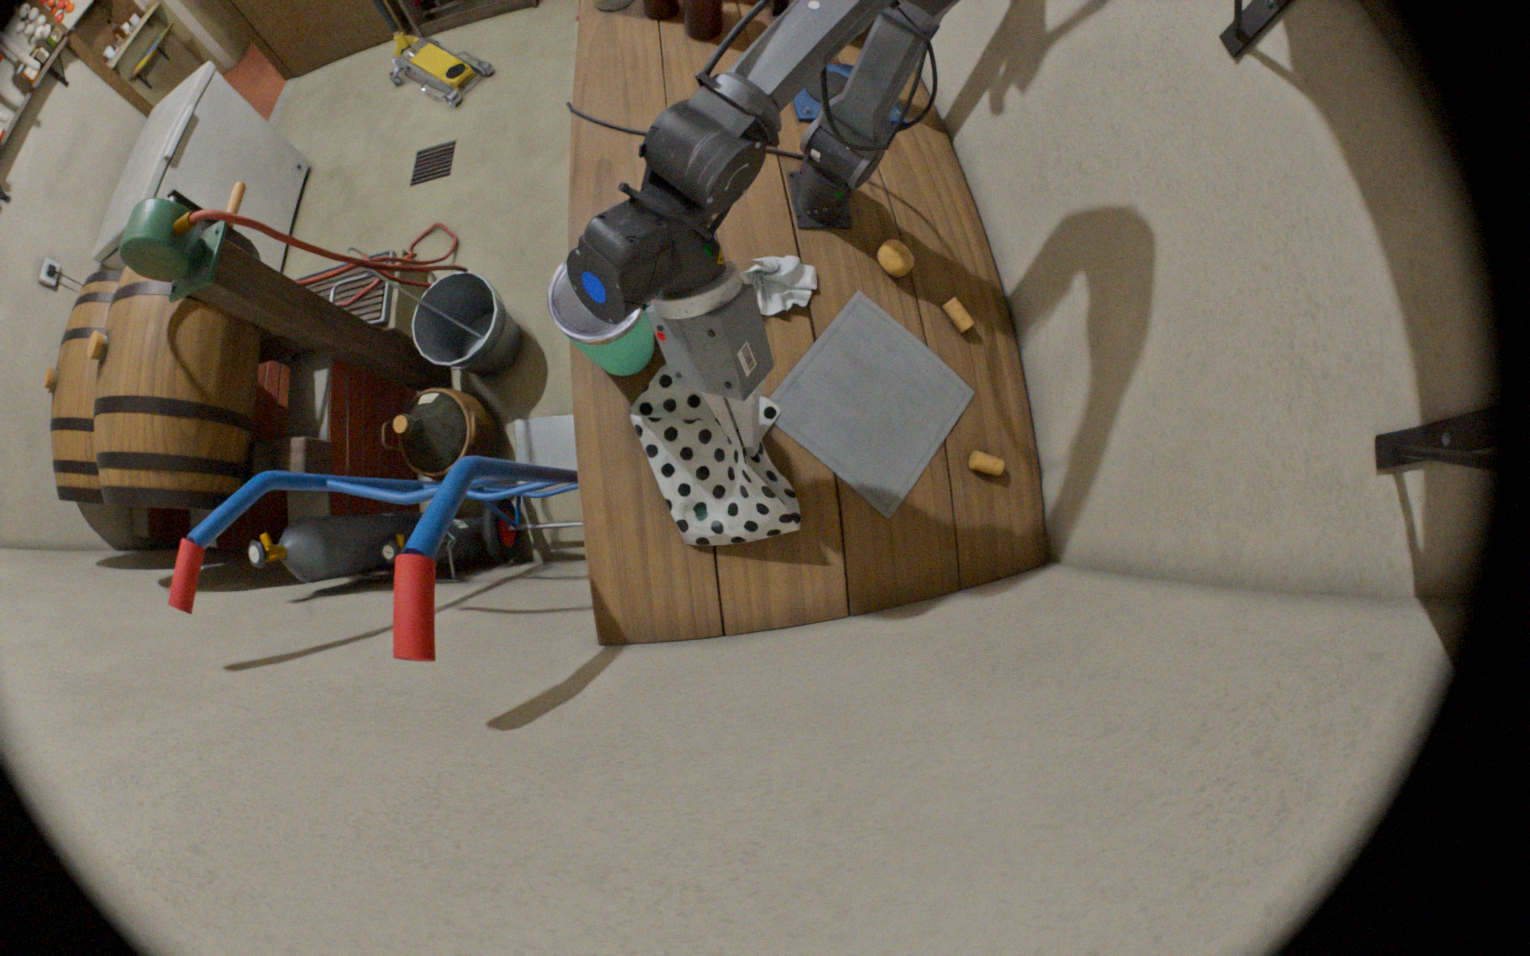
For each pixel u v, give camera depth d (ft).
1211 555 0.882
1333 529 0.430
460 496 1.272
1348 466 0.401
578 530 4.509
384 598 2.513
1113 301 1.319
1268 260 0.628
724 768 0.790
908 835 0.483
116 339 1.405
